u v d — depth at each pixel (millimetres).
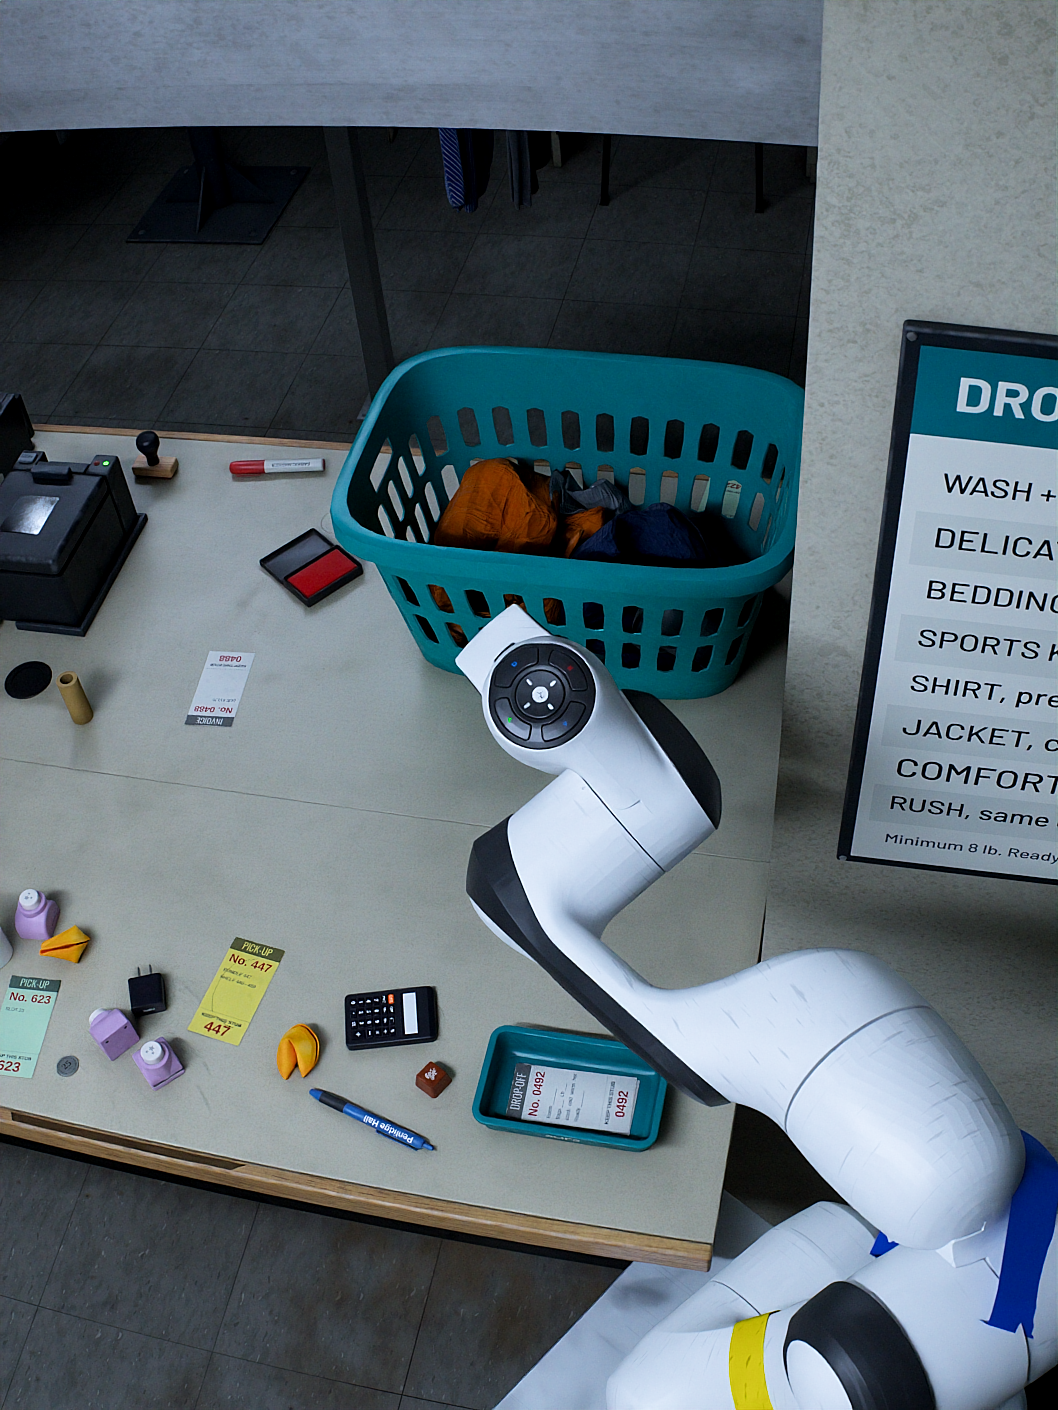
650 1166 1406
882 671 1131
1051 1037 1501
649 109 1058
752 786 1694
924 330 898
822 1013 815
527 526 1770
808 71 998
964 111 794
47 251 4317
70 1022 1546
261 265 4149
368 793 1723
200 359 3868
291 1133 1451
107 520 1959
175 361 3872
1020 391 914
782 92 1015
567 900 973
